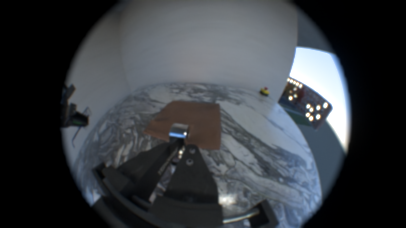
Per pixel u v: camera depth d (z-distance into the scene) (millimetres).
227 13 205
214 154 177
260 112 330
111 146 131
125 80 687
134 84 783
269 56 406
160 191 94
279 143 187
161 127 224
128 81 737
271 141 198
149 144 180
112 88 486
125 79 681
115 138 162
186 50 515
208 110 299
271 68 481
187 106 318
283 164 126
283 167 119
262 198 75
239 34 348
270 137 211
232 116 295
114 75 449
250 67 546
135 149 157
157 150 70
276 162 139
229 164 156
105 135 151
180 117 266
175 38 421
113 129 190
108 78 363
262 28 225
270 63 450
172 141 78
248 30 294
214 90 507
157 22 244
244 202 80
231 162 159
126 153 138
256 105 384
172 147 79
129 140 174
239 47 439
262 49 385
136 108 322
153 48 468
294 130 228
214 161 162
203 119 262
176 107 315
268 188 90
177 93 454
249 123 266
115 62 367
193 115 277
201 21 298
